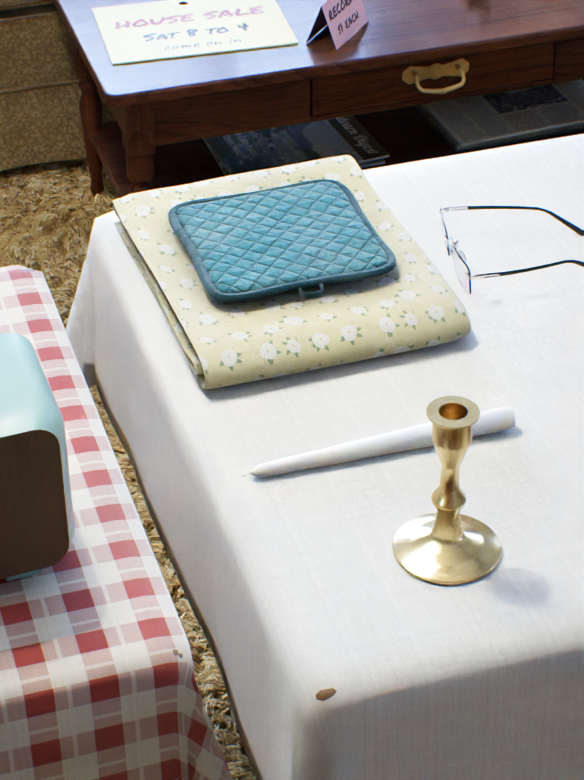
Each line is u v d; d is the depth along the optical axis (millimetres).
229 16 3183
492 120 3390
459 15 3184
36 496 1510
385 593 1553
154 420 1860
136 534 1619
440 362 1815
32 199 3555
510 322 1869
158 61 3057
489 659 1498
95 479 1677
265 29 3142
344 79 3110
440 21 3166
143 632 1519
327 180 1998
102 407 3026
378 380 1792
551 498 1649
